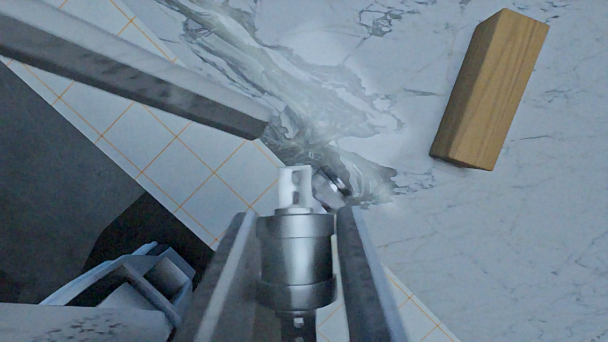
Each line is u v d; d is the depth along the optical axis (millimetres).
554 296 291
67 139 915
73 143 918
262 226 88
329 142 255
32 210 939
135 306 380
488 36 222
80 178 934
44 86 235
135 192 952
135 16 232
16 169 918
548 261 285
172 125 246
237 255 74
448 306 285
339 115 252
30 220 943
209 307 58
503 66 220
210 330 53
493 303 288
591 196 278
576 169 273
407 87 252
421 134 259
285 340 89
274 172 257
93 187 941
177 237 811
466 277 282
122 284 391
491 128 226
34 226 947
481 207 273
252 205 260
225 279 66
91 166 931
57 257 966
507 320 292
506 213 275
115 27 232
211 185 255
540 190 274
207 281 66
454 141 226
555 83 260
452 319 288
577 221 281
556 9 251
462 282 283
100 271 397
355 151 257
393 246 273
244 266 78
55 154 919
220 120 55
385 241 271
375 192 264
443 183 267
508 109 225
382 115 254
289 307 79
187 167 252
